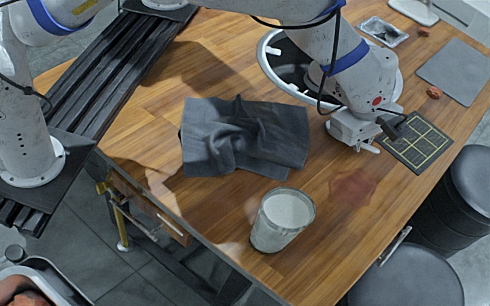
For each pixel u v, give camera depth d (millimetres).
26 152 609
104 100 824
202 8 1144
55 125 766
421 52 1195
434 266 1046
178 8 1048
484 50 1294
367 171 869
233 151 840
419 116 1004
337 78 604
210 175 800
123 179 863
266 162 837
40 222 647
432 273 1032
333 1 459
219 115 897
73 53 1951
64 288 490
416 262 1047
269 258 713
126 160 791
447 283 1017
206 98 919
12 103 511
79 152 731
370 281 994
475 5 1434
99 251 1369
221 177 803
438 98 1064
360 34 1191
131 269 1350
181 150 827
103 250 1374
